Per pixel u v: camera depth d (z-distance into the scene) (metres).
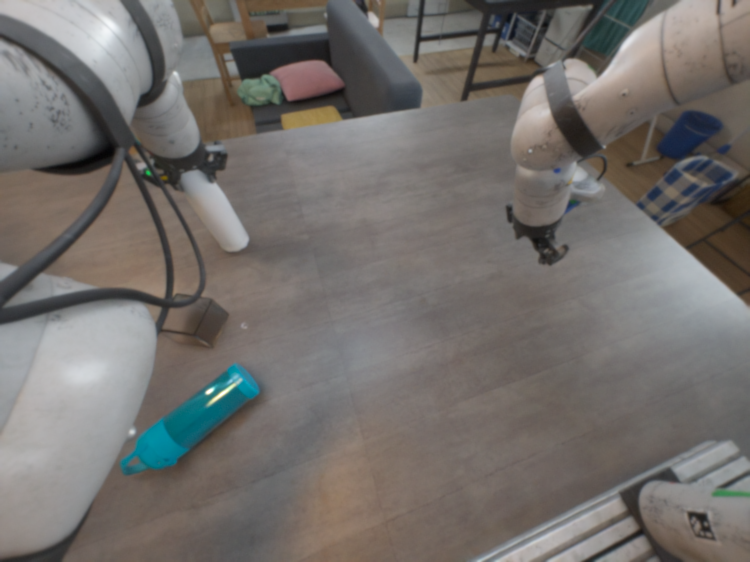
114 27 0.181
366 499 0.450
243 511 0.438
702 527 0.336
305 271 0.671
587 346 0.591
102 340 0.091
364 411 0.516
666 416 0.525
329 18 1.704
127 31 0.191
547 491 0.461
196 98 2.569
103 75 0.158
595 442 0.499
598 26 2.485
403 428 0.503
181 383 0.533
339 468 0.470
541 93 0.274
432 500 0.451
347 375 0.549
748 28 0.169
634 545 0.398
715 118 2.126
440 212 0.783
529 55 3.108
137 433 0.489
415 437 0.497
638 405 0.533
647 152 2.312
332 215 0.767
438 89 2.766
